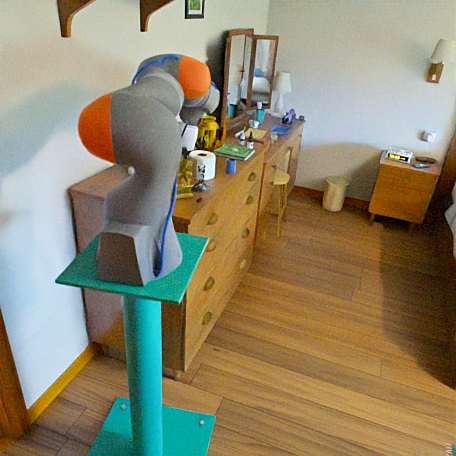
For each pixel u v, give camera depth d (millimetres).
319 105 3640
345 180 3797
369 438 1826
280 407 1920
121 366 2038
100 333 1958
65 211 1637
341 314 2541
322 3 3282
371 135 3611
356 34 3302
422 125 3444
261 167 2333
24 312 1554
